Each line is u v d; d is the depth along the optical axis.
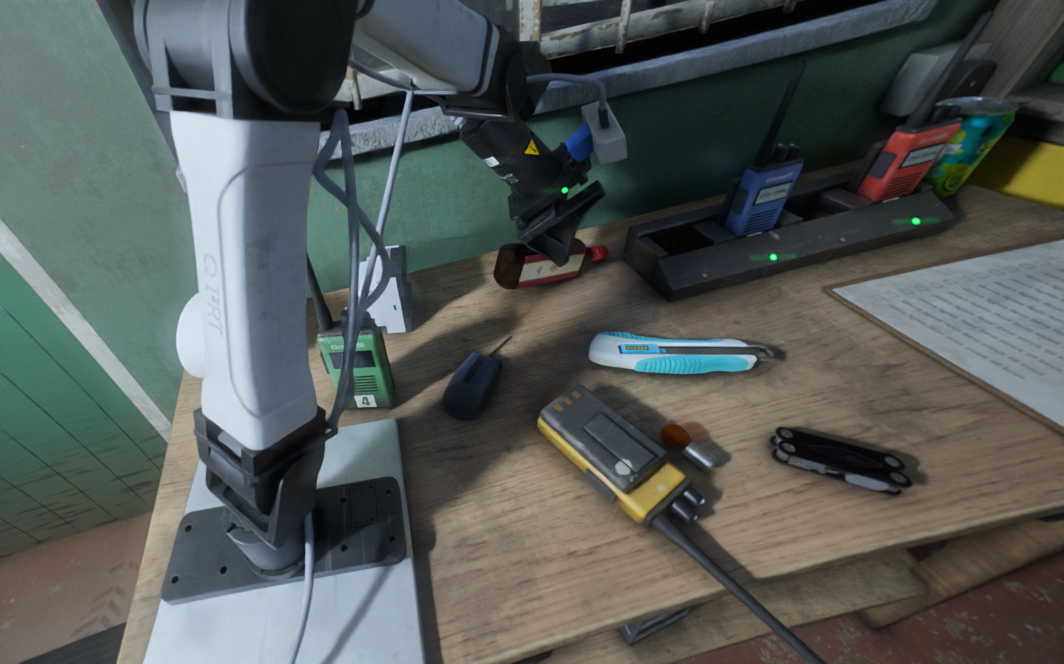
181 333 0.495
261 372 0.271
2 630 1.108
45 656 1.048
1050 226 0.564
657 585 0.336
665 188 0.734
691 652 0.743
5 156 0.503
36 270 0.590
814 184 0.604
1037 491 0.358
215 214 0.233
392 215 0.655
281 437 0.290
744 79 0.645
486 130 0.447
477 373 0.480
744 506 0.369
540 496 0.397
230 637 0.340
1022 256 0.528
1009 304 0.482
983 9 0.664
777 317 0.511
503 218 0.700
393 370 0.532
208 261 0.249
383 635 0.327
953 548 0.723
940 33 0.672
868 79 0.692
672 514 0.371
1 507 1.117
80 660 1.030
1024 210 0.591
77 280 0.609
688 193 0.751
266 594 0.358
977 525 0.347
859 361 0.456
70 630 1.081
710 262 0.548
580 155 0.472
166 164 0.544
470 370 0.485
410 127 0.558
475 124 0.452
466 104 0.418
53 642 1.069
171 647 0.341
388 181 0.376
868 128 0.750
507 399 0.479
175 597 0.357
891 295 0.509
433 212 0.667
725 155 0.720
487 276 0.640
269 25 0.188
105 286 0.624
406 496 0.414
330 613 0.342
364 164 0.599
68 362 0.902
